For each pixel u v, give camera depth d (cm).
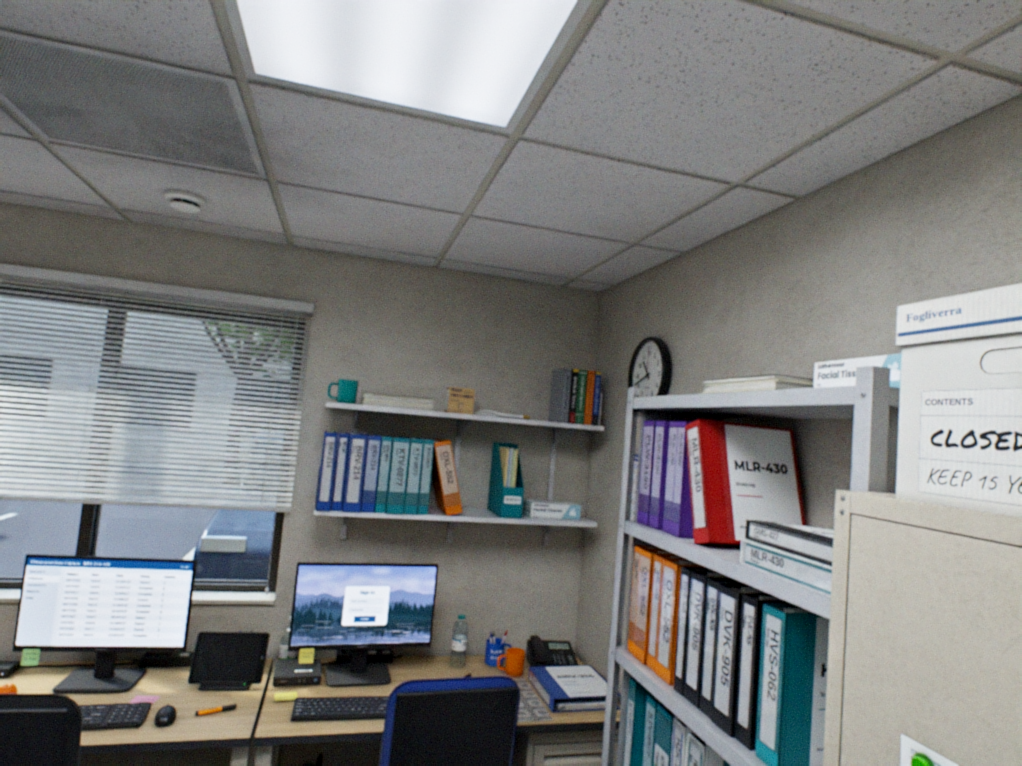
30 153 186.5
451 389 261.9
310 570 236.6
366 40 116.6
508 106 136.2
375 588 243.9
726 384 150.0
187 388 250.1
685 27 104.9
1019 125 116.3
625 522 181.1
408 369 278.3
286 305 259.8
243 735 193.3
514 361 291.6
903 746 79.2
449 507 250.0
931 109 123.0
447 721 189.3
